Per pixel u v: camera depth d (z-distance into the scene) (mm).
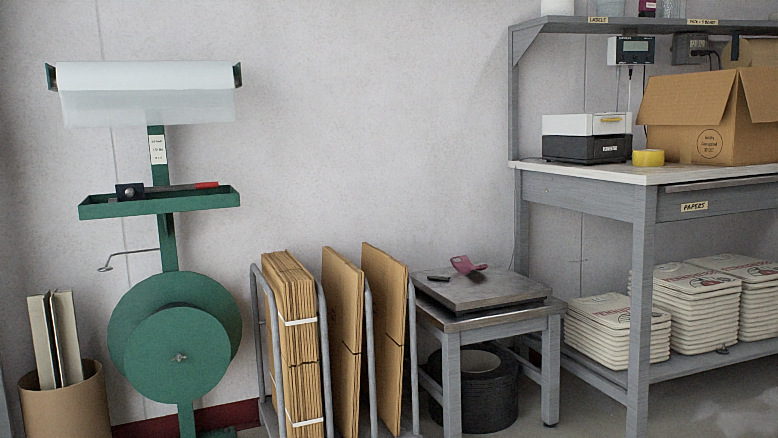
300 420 1749
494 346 2293
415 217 2304
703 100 1873
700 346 2146
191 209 1668
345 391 1859
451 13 2228
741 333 2247
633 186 1794
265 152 2062
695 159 1962
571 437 2006
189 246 2020
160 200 1636
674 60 2524
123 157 1905
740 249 2967
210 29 1939
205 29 1933
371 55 2143
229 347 1804
